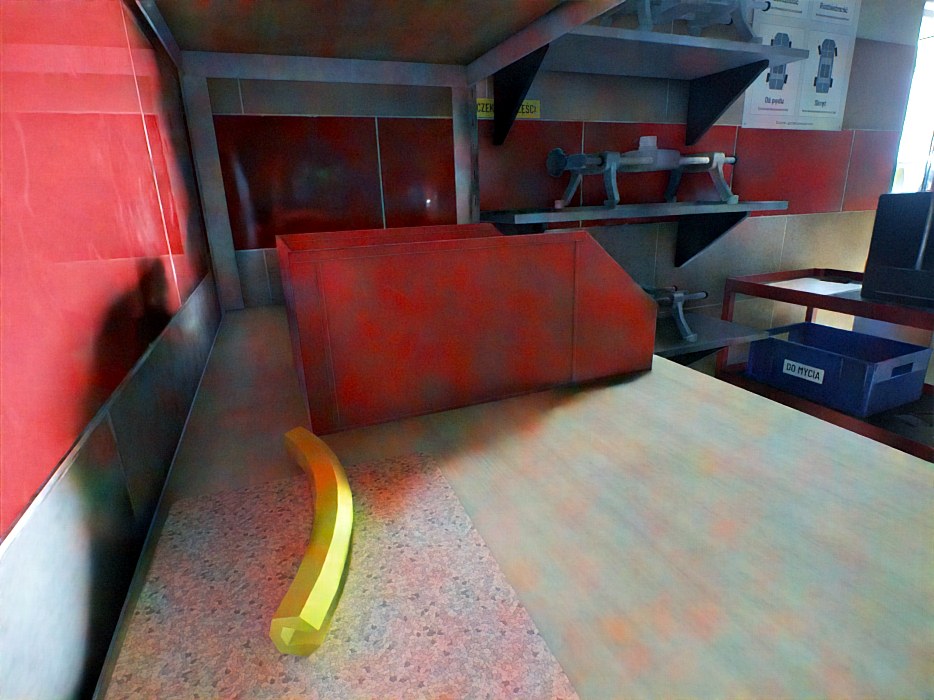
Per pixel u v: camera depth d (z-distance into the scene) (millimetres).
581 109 1407
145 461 335
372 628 220
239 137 1120
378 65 893
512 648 208
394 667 201
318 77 863
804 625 216
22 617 170
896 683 189
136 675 201
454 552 266
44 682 176
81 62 321
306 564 231
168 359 447
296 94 1139
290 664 204
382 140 1234
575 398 466
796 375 1629
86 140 311
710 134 1594
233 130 1112
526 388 475
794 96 1679
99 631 227
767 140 1688
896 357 1452
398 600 235
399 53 851
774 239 1825
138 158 443
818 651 204
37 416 202
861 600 228
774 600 230
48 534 196
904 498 300
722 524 284
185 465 370
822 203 1869
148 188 467
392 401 425
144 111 497
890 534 270
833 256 1972
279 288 1238
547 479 336
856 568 247
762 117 1652
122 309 335
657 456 360
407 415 434
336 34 739
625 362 515
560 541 276
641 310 504
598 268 471
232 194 1145
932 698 182
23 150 223
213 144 835
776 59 1286
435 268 408
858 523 280
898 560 251
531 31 723
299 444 346
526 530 286
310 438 351
